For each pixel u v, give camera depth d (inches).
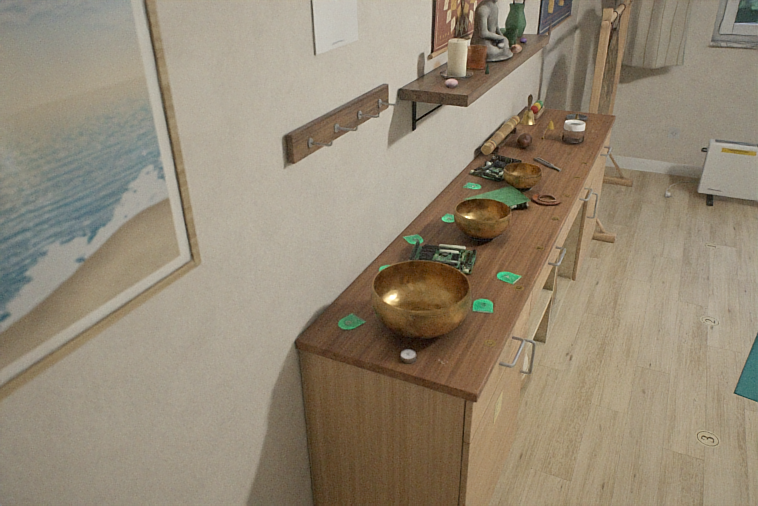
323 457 70.22
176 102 41.74
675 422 95.04
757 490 83.66
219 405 53.34
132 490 45.40
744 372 104.74
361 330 64.17
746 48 162.53
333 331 64.10
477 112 105.89
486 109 110.57
